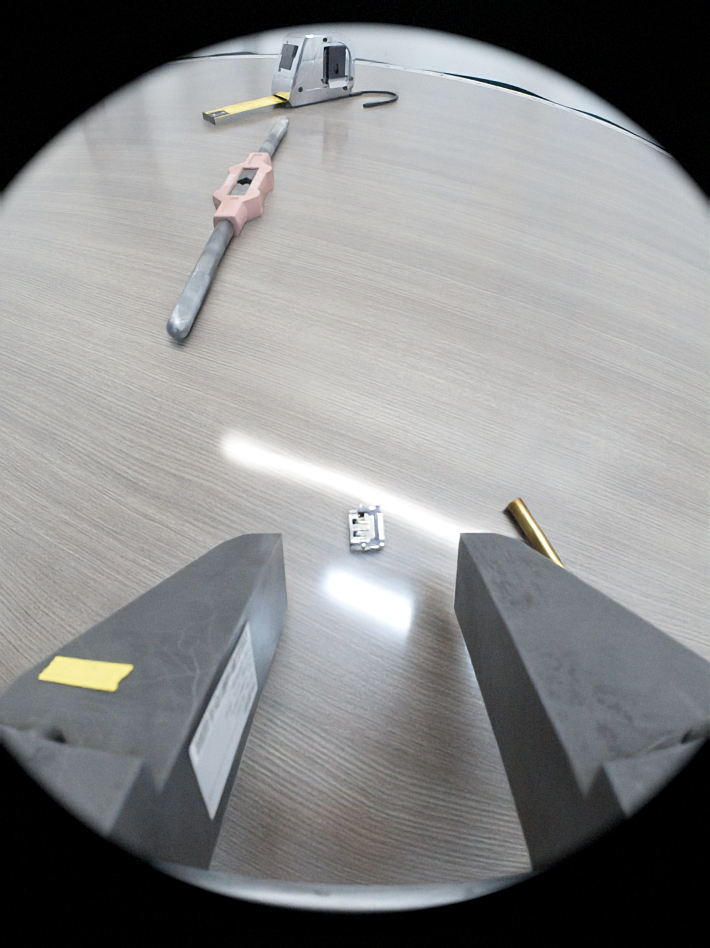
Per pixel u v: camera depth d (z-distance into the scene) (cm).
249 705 7.4
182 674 5.8
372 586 13.1
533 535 13.5
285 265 21.0
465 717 11.3
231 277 20.4
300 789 10.2
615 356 18.7
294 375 17.2
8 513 13.7
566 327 19.5
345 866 9.2
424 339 18.6
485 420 16.5
